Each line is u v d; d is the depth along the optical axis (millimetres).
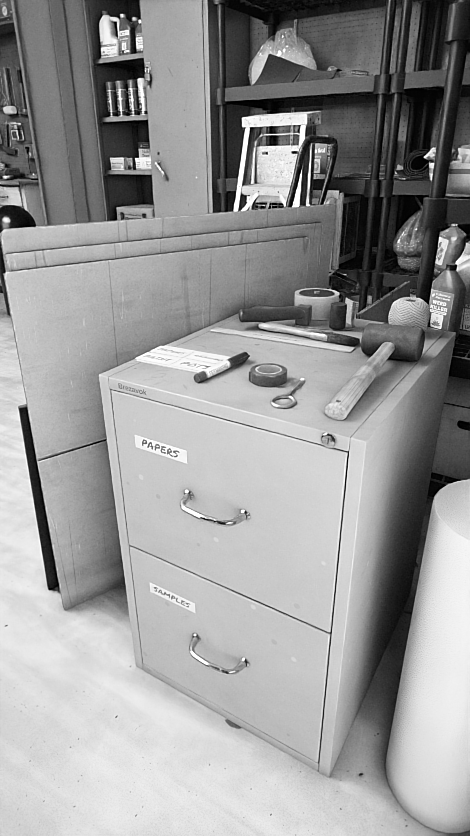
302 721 976
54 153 3374
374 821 933
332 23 2940
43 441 1145
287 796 971
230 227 1222
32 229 981
